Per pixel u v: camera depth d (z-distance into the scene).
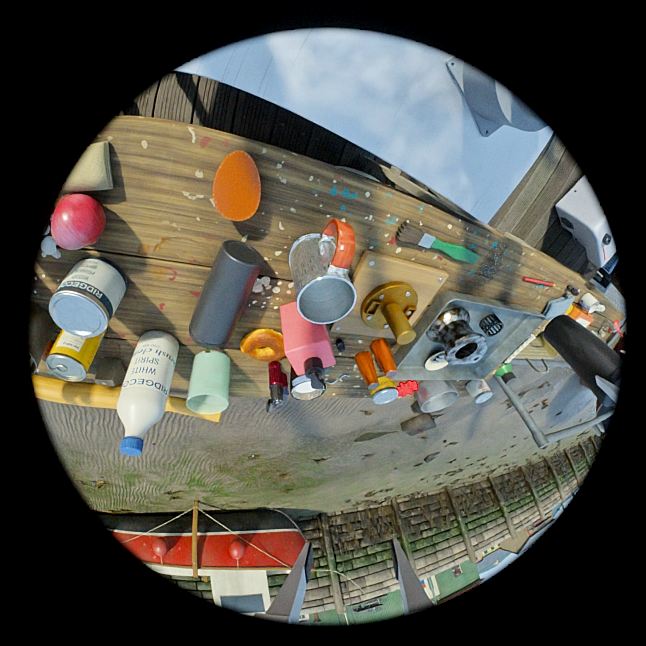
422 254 0.502
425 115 0.312
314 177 0.367
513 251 0.540
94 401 0.483
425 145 0.341
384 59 0.258
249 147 0.322
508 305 0.638
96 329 0.356
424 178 0.376
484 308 0.656
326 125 0.305
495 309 0.669
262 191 0.366
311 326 0.462
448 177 0.380
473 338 0.577
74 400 0.468
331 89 0.276
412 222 0.449
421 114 0.311
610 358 0.334
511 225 1.450
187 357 0.575
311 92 0.275
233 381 0.670
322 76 0.265
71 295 0.306
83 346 0.399
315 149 1.006
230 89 0.800
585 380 0.373
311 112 0.291
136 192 0.326
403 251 0.489
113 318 0.460
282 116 0.899
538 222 1.466
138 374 0.420
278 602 0.143
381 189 0.397
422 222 0.452
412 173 0.367
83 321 0.342
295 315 0.491
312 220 0.412
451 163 0.365
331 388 0.791
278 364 0.640
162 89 0.733
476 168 0.376
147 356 0.450
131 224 0.354
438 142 0.340
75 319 0.336
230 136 0.315
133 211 0.342
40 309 0.395
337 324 0.569
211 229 0.389
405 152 0.344
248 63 0.240
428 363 0.779
